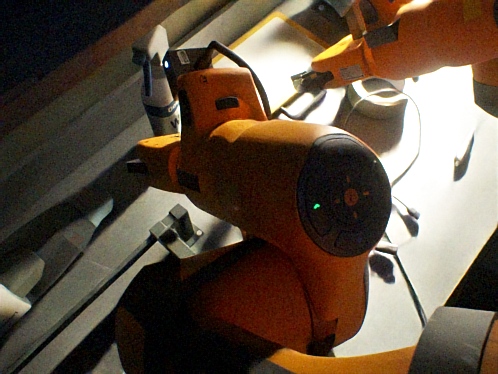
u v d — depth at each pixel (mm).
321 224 241
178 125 685
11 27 271
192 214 704
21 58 259
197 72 362
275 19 882
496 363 139
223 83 368
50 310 634
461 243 682
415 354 150
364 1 535
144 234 688
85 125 695
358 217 253
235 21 837
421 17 493
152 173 437
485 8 427
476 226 695
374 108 767
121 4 280
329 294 279
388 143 766
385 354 165
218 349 204
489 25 430
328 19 902
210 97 361
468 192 722
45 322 627
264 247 307
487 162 748
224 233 689
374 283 653
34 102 258
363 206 255
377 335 619
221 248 313
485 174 738
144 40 551
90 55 269
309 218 241
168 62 407
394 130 779
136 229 692
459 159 733
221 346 206
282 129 277
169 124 667
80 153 726
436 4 474
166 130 679
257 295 277
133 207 709
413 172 739
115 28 271
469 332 152
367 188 257
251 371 182
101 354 606
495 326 157
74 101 677
